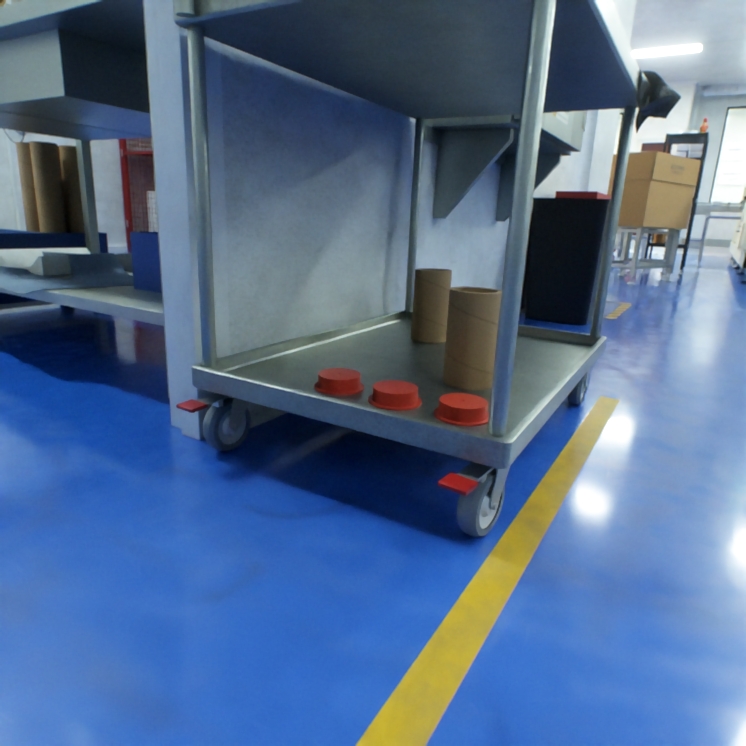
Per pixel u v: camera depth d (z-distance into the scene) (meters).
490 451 0.693
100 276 1.658
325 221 1.275
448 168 1.691
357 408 0.785
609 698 0.518
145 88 1.401
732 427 1.253
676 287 4.278
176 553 0.706
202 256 0.899
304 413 0.839
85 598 0.618
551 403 0.872
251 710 0.489
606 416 1.285
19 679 0.510
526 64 0.591
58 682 0.508
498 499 0.769
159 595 0.628
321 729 0.474
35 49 1.258
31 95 1.303
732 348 2.111
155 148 0.973
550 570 0.705
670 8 6.384
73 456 0.964
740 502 0.906
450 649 0.566
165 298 1.044
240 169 1.025
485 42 0.828
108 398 1.261
